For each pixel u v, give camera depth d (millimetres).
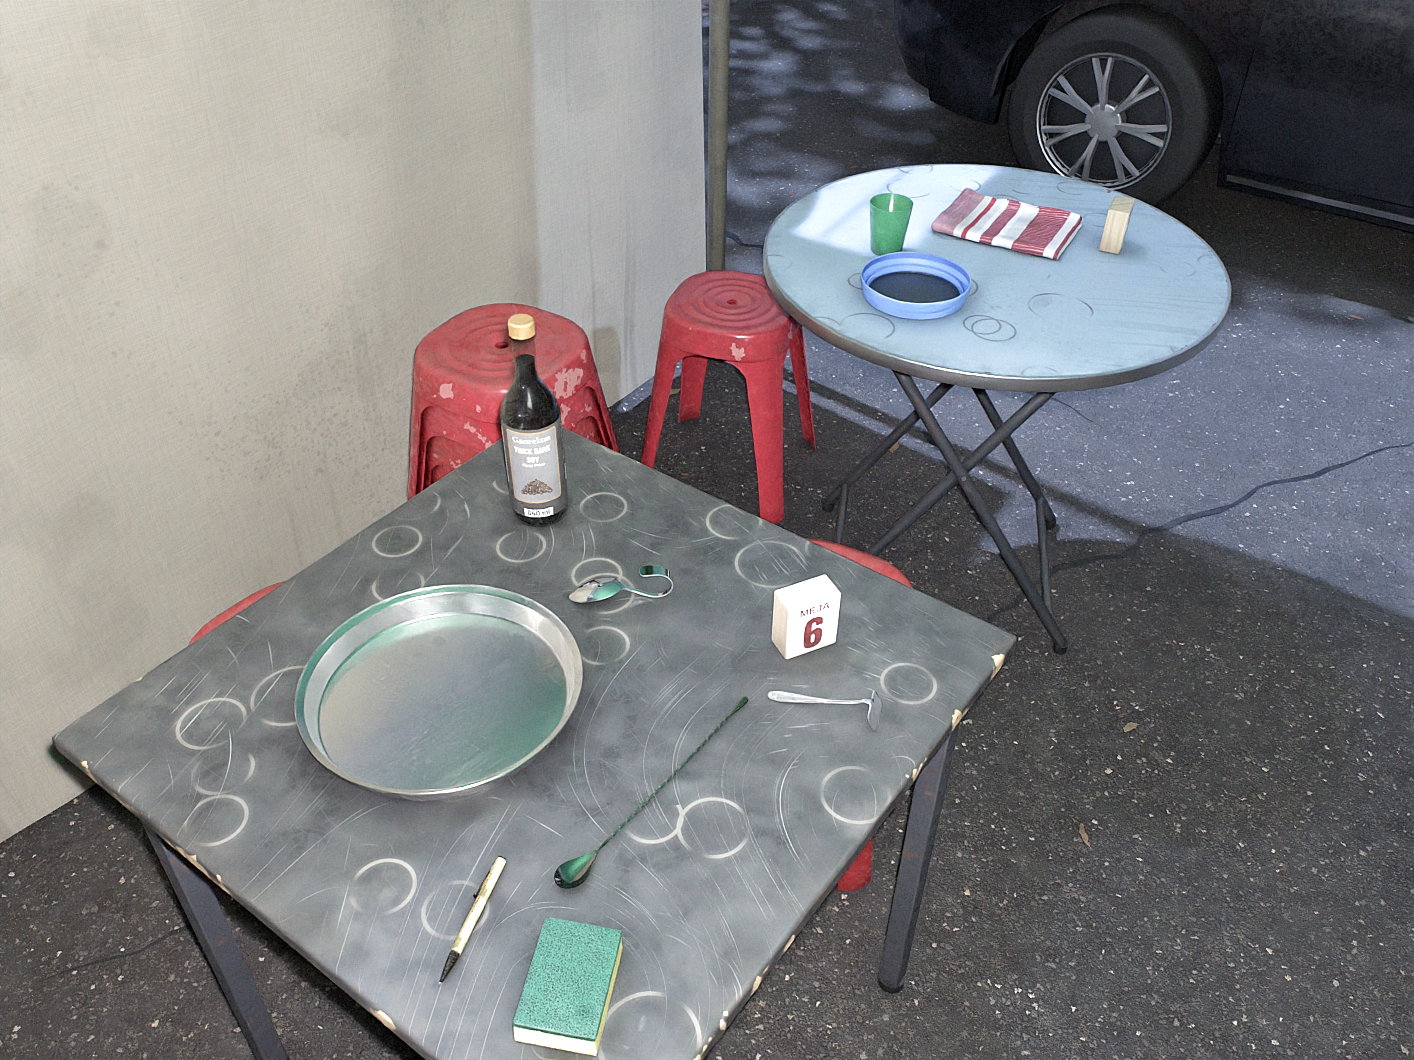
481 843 1148
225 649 1346
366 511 2404
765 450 2588
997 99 3894
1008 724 2236
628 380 3011
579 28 2378
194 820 1167
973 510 2728
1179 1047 1759
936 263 2024
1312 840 2040
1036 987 1831
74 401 1803
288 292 2037
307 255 2037
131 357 1856
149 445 1943
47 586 1861
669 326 2519
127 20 1633
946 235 2152
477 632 1364
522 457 1441
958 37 3864
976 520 2700
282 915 1087
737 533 1506
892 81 4876
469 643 1350
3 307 1655
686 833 1158
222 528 2125
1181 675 2335
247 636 1362
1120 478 2823
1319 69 3256
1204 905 1942
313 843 1147
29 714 1922
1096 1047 1758
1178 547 2631
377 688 1297
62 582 1883
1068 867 1996
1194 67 3469
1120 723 2240
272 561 2256
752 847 1146
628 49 2505
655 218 2821
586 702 1287
